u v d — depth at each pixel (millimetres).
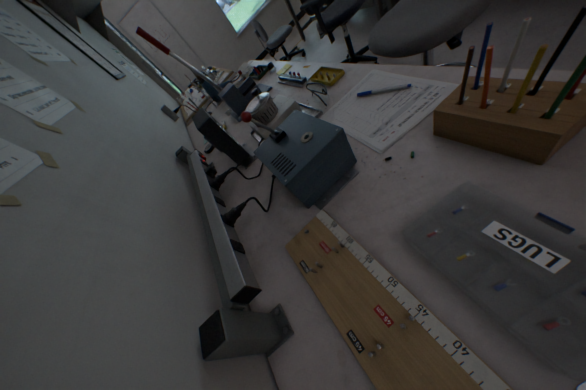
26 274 209
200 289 383
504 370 223
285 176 420
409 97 488
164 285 328
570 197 260
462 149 363
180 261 399
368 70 637
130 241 343
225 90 969
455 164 357
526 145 286
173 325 288
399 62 1782
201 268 432
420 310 277
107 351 212
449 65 1210
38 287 209
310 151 415
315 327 351
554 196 268
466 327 254
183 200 608
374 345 286
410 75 525
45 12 995
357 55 1981
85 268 257
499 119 293
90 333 213
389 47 904
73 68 734
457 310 266
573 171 270
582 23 1104
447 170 359
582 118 248
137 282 296
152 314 277
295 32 3894
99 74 918
